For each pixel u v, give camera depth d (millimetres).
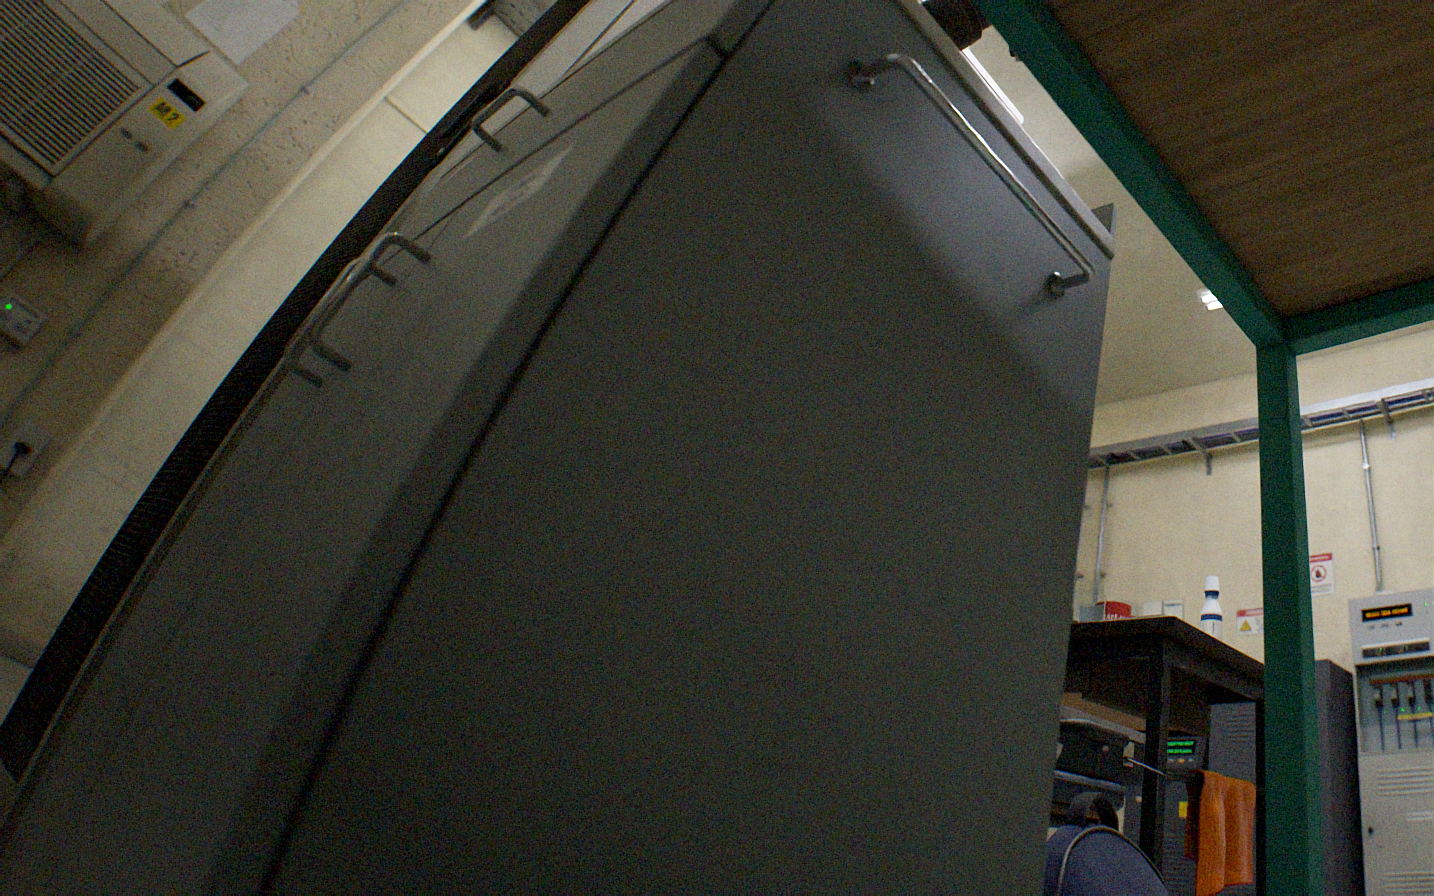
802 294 432
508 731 222
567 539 271
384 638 198
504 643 234
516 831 208
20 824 258
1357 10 633
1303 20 643
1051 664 518
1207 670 1390
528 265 306
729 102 422
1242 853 1246
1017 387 594
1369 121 716
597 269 322
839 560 393
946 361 529
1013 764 448
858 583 398
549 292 299
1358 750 3212
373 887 161
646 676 278
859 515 416
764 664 330
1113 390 5774
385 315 440
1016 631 498
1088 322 726
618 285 330
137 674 282
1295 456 820
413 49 2202
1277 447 824
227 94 1534
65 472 1460
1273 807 582
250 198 1650
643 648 282
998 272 619
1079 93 663
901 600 421
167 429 1782
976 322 573
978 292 587
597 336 313
